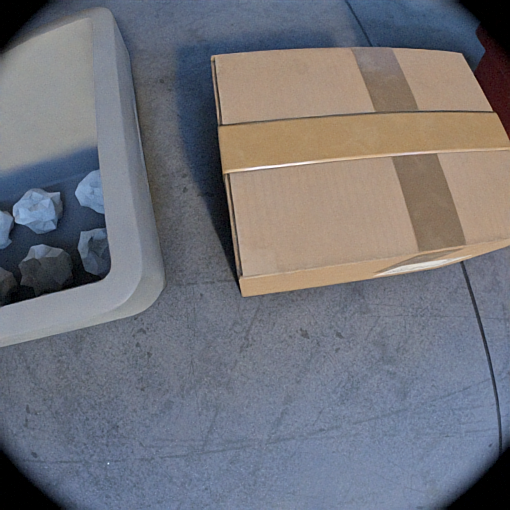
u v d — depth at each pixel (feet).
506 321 1.264
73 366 1.173
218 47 1.638
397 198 0.761
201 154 1.445
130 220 0.590
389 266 0.893
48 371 1.163
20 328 0.528
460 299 1.289
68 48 0.821
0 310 0.535
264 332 1.234
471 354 1.224
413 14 1.803
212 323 1.238
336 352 1.220
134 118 0.794
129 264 0.567
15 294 1.226
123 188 0.608
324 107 0.831
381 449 1.118
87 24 0.771
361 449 1.118
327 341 1.230
